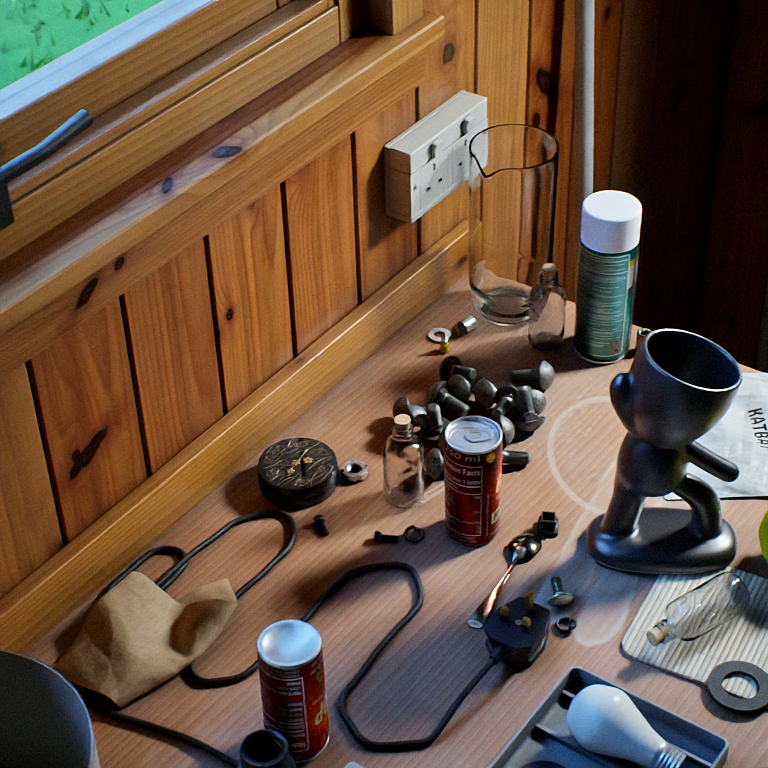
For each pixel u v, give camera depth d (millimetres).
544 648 1427
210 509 1586
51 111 1326
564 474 1612
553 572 1505
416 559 1524
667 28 2162
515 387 1723
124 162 1377
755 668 1396
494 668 1415
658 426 1400
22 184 1290
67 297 1329
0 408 1328
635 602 1472
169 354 1496
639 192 2285
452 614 1467
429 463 1597
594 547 1508
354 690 1400
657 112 2235
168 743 1360
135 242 1347
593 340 1731
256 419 1625
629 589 1485
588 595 1481
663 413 1387
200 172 1398
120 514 1497
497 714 1374
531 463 1626
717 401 1378
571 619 1451
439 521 1564
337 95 1516
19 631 1427
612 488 1594
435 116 1719
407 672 1414
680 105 2294
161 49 1411
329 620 1465
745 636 1431
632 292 1704
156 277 1438
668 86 2234
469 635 1446
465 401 1696
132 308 1425
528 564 1514
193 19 1432
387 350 1781
